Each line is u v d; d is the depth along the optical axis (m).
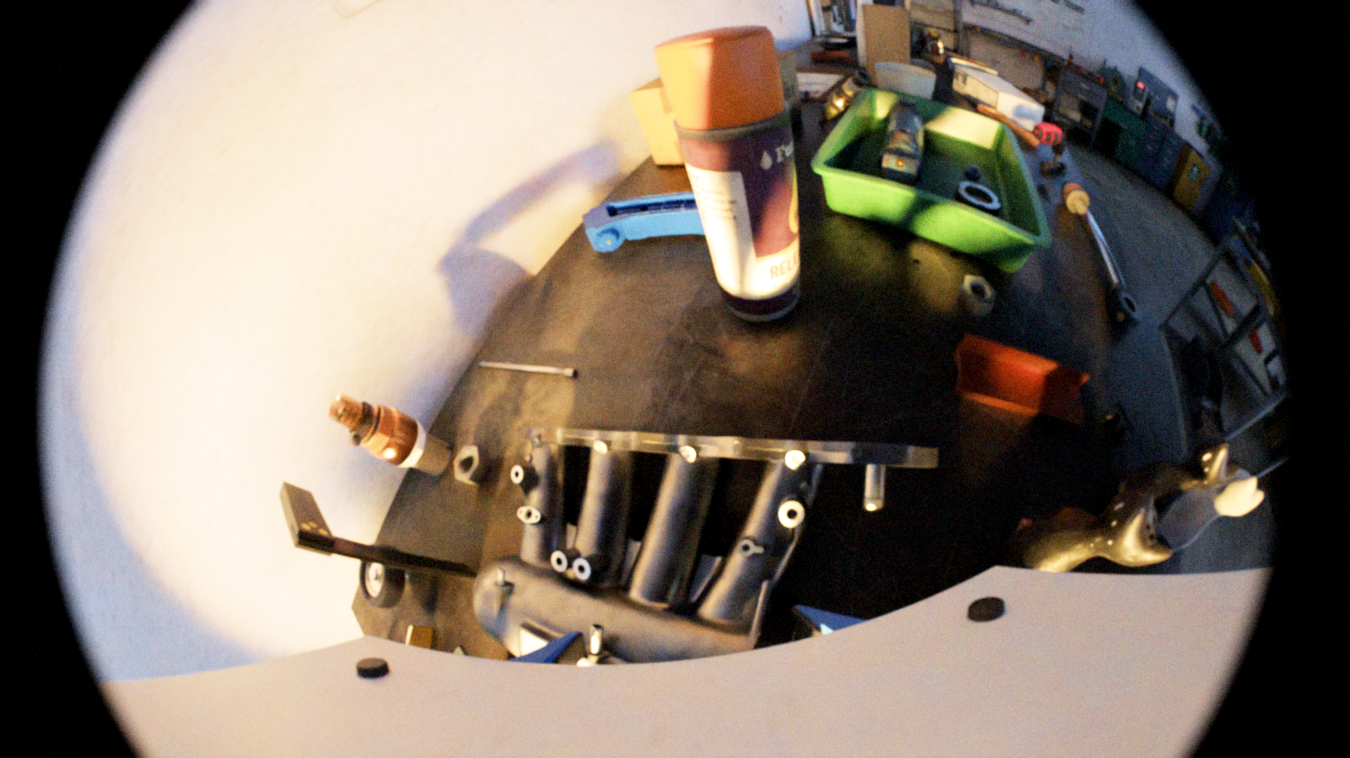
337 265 0.222
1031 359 0.158
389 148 0.211
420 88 0.198
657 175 0.415
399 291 0.292
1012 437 0.163
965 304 0.207
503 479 0.271
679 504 0.168
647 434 0.179
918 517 0.170
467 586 0.239
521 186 0.363
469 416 0.317
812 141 0.366
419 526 0.281
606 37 0.325
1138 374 0.118
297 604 0.235
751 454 0.156
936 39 0.426
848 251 0.267
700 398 0.249
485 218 0.344
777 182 0.159
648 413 0.256
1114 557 0.055
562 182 0.411
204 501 0.132
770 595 0.134
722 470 0.176
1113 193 0.882
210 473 0.139
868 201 0.253
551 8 0.238
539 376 0.308
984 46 1.366
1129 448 0.110
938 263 0.234
